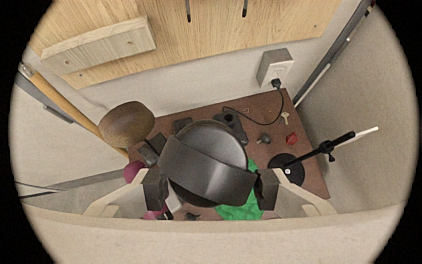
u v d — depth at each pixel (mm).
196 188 72
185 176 73
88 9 239
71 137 622
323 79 647
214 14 311
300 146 598
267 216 527
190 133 108
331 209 70
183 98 584
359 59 466
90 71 352
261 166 578
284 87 688
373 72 430
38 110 434
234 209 513
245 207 518
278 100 659
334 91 603
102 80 386
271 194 92
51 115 472
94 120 564
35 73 302
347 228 51
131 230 52
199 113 647
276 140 607
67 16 235
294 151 593
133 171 386
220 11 308
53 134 567
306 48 495
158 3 266
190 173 73
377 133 457
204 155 73
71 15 236
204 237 50
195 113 647
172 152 81
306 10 342
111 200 74
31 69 291
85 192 1394
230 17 325
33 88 355
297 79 653
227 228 54
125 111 356
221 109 651
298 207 81
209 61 455
